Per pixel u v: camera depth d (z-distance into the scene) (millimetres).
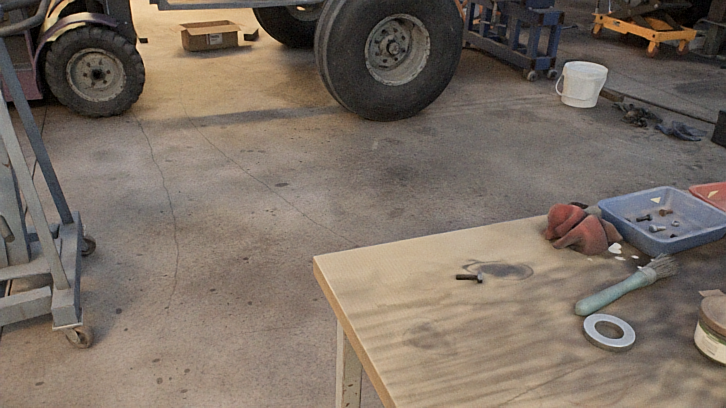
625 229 1103
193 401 1849
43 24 4126
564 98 4498
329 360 2027
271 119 3991
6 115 1757
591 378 802
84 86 3809
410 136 3817
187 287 2353
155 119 3914
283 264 2515
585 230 1043
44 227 1908
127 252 2551
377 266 1016
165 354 2024
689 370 823
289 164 3383
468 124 4044
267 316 2217
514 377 799
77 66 3738
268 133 3774
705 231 1071
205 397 1865
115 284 2353
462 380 791
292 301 2300
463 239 1102
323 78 3800
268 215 2871
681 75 5308
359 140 3729
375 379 810
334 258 1032
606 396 776
